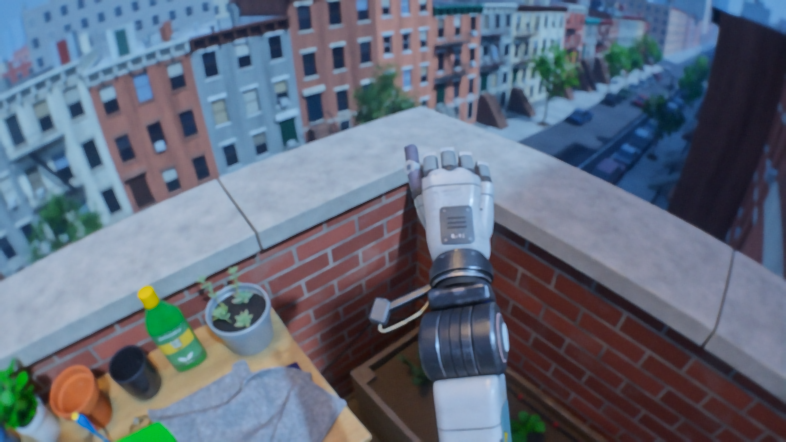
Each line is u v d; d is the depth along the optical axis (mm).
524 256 956
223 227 883
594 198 926
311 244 1037
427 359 305
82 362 674
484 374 295
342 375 1452
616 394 827
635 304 680
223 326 768
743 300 565
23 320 580
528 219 865
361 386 1129
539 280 941
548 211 887
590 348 864
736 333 504
